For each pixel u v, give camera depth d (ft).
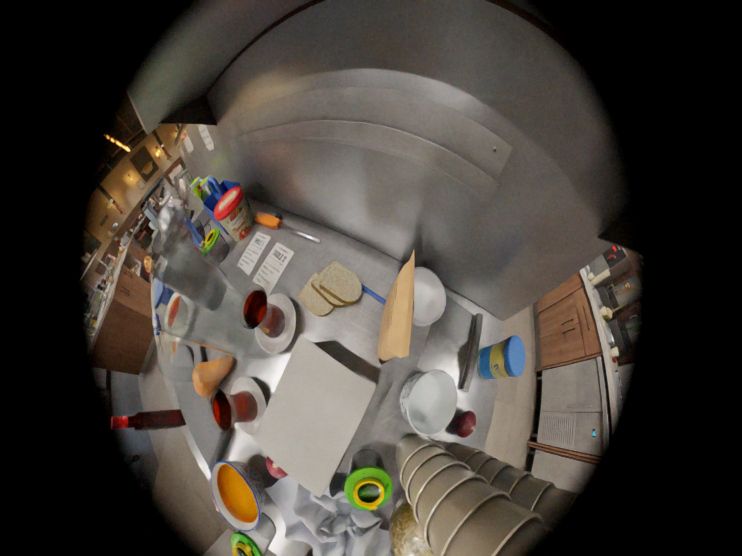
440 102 0.323
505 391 2.737
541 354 2.696
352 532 0.257
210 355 0.702
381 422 0.664
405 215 0.806
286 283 1.008
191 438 0.353
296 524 0.275
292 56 0.304
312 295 0.928
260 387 0.690
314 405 0.526
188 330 0.737
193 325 0.768
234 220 0.992
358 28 0.201
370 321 0.922
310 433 0.465
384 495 0.332
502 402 2.601
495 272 0.685
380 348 0.548
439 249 0.842
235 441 0.479
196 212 1.178
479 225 0.582
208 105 0.499
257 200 1.453
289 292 0.980
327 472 0.384
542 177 0.235
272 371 0.748
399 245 0.999
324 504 0.335
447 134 0.390
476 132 0.318
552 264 0.368
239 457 0.433
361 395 0.559
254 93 0.464
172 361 0.564
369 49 0.259
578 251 0.215
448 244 0.779
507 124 0.229
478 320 0.855
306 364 0.603
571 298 1.831
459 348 0.830
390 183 0.705
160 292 0.779
